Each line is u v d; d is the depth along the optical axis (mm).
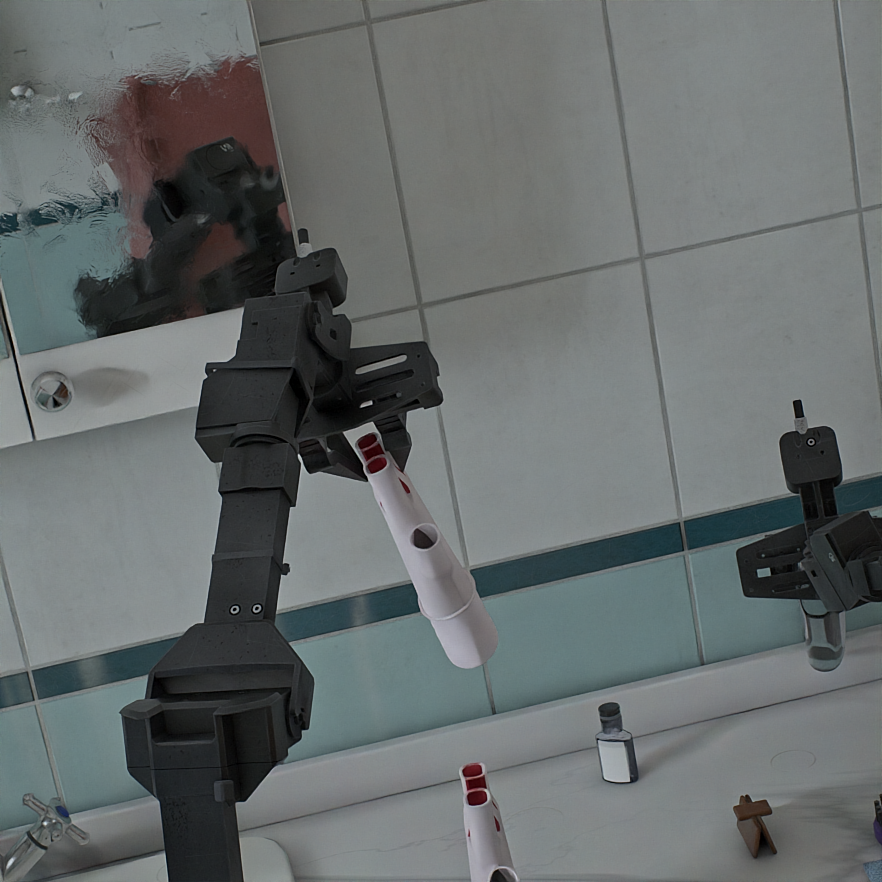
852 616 2281
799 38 2100
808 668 2263
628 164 2110
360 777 2221
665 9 2072
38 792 2200
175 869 1436
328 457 1765
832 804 2079
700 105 2104
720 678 2251
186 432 2118
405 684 2227
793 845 2027
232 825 1436
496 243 2112
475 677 2236
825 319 2185
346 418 1724
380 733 2238
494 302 2128
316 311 1646
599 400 2172
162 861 2157
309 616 2189
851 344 2196
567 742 2245
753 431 2207
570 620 2235
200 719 1446
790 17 2093
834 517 1983
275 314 1633
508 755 2239
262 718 1433
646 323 2157
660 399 2182
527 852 2093
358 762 2216
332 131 2057
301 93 2043
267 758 1434
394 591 2196
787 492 2231
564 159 2099
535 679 2247
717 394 2190
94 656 2168
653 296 2151
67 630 2156
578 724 2241
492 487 2181
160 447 2118
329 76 2043
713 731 2242
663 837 2077
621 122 2098
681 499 2216
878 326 2195
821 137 2131
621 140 2102
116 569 2146
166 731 1453
